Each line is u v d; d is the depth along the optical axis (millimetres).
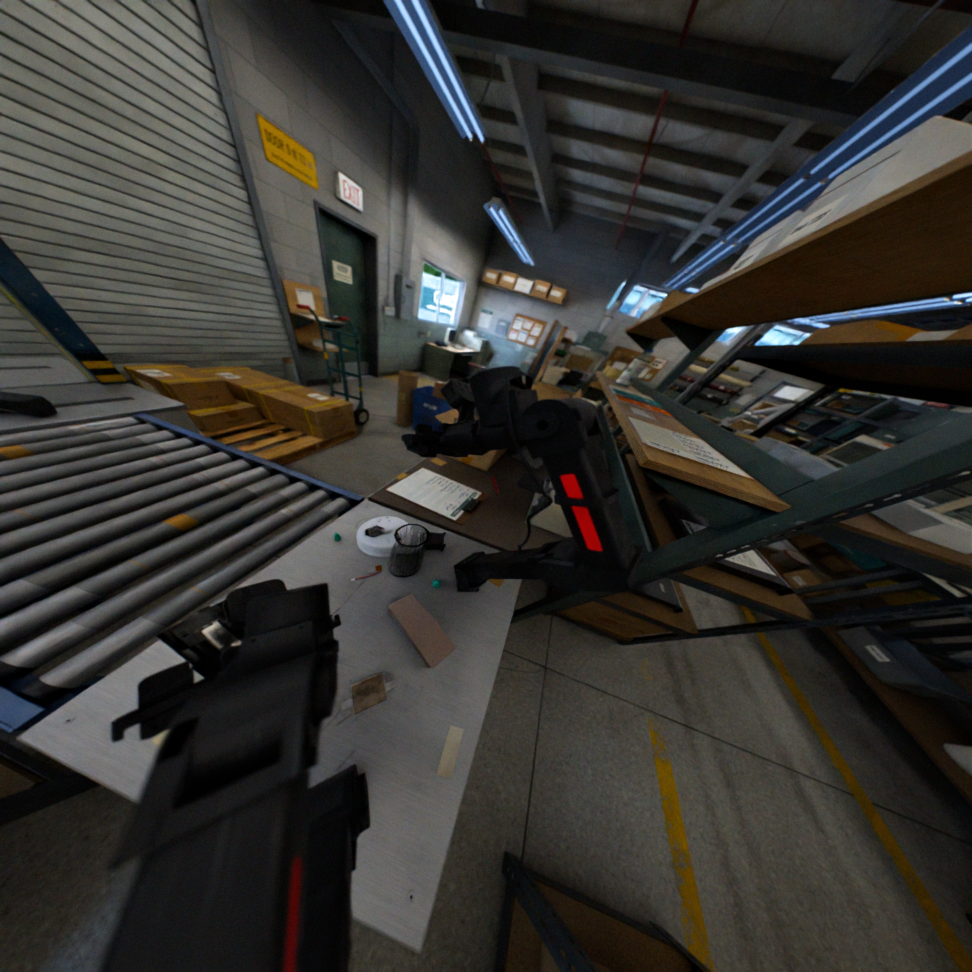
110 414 773
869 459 328
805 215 426
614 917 651
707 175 2765
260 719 128
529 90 2217
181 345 1961
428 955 592
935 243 279
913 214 253
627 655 1323
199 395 1721
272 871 96
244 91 1609
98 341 1617
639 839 818
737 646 1549
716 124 2144
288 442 1949
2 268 642
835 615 735
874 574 1473
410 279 3581
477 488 941
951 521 553
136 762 294
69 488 559
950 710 1555
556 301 5050
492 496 923
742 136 2154
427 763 349
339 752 338
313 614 212
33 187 1214
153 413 861
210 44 1385
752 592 788
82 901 548
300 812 118
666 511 1073
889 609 657
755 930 731
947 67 931
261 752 123
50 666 806
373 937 593
